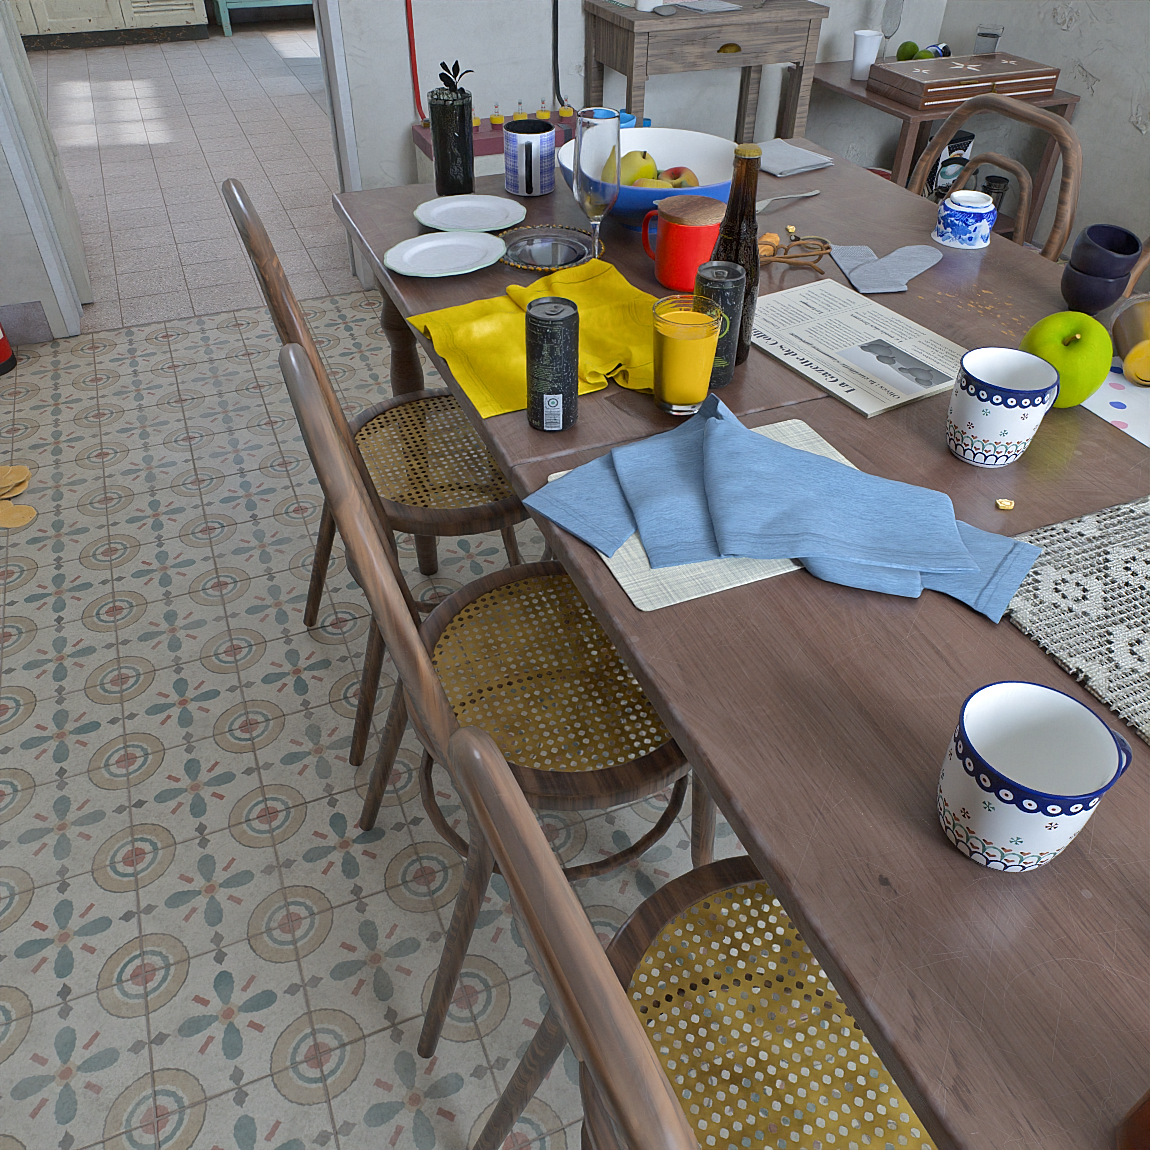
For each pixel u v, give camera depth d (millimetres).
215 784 1572
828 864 602
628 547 841
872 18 3181
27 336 2738
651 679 726
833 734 683
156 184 3818
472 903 1080
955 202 1375
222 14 5841
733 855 1480
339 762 1610
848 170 1659
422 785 1237
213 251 3298
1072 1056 513
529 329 923
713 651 746
